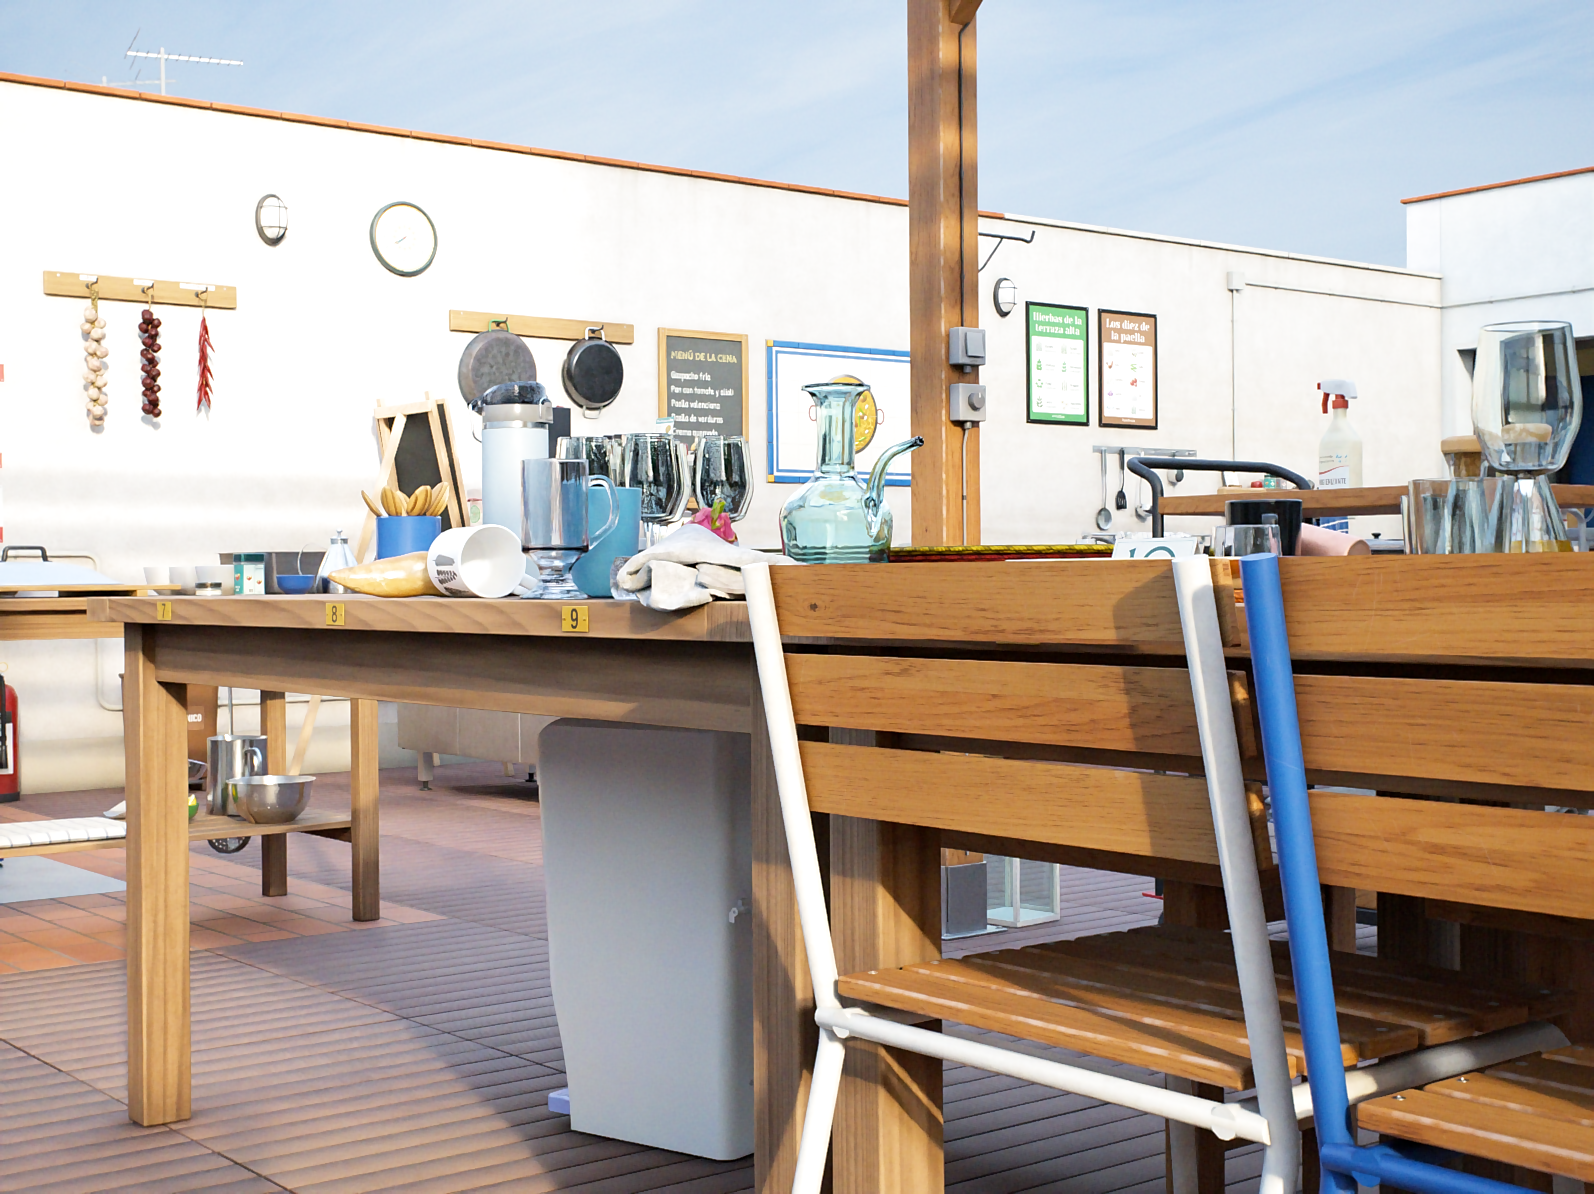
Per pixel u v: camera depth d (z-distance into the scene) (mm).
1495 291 12729
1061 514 10947
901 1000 1581
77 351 7735
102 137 7794
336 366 8381
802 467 9853
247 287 8147
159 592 4864
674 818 2751
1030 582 1397
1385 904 2353
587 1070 2868
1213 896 2373
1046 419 10869
